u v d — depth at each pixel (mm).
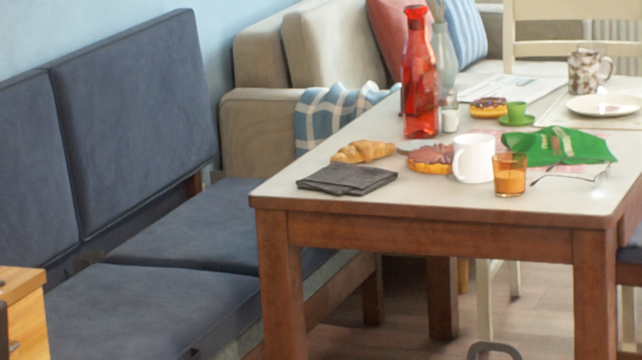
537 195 3302
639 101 3915
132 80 4302
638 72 6335
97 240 4346
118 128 4228
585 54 4116
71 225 4017
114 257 4096
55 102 4006
